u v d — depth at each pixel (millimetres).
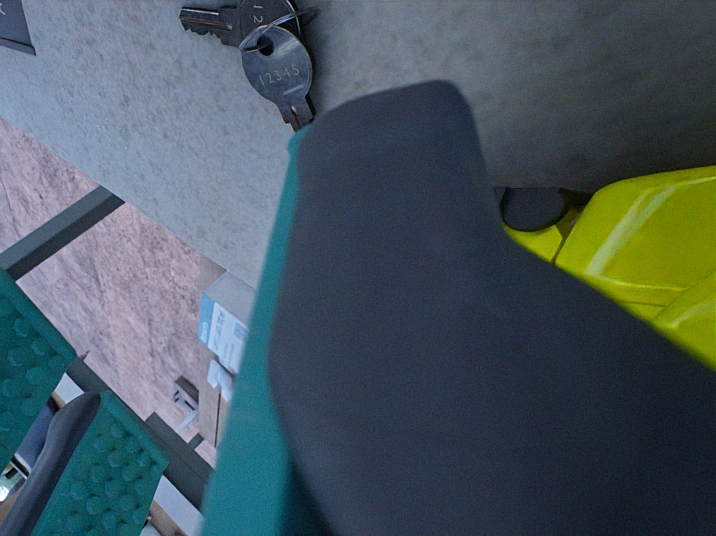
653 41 98
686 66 98
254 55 143
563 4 100
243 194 197
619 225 89
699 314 70
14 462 765
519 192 104
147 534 721
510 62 107
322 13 127
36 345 74
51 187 2456
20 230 3430
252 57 144
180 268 1932
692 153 103
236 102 169
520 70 107
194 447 2386
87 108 248
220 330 1251
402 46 118
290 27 130
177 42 173
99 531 77
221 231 224
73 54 227
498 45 106
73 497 75
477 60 110
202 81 175
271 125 164
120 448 85
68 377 627
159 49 182
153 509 589
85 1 197
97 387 663
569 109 106
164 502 525
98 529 77
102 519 78
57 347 78
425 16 112
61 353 78
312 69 133
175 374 2803
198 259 1779
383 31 119
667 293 84
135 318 2726
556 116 107
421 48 115
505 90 110
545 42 103
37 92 278
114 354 3592
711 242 83
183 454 1084
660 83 100
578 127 107
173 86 189
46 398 75
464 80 113
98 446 80
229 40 151
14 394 70
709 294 70
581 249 92
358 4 120
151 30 179
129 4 179
